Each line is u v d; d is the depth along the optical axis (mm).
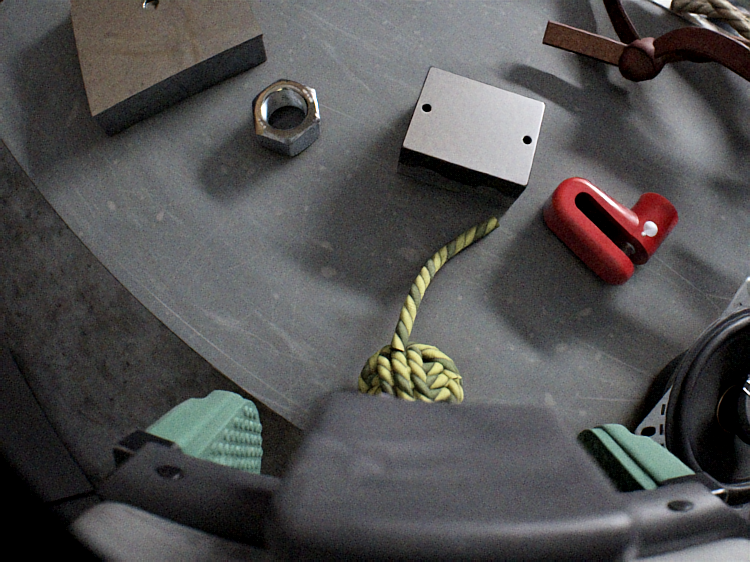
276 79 278
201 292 218
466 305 240
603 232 263
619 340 242
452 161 241
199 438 82
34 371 814
